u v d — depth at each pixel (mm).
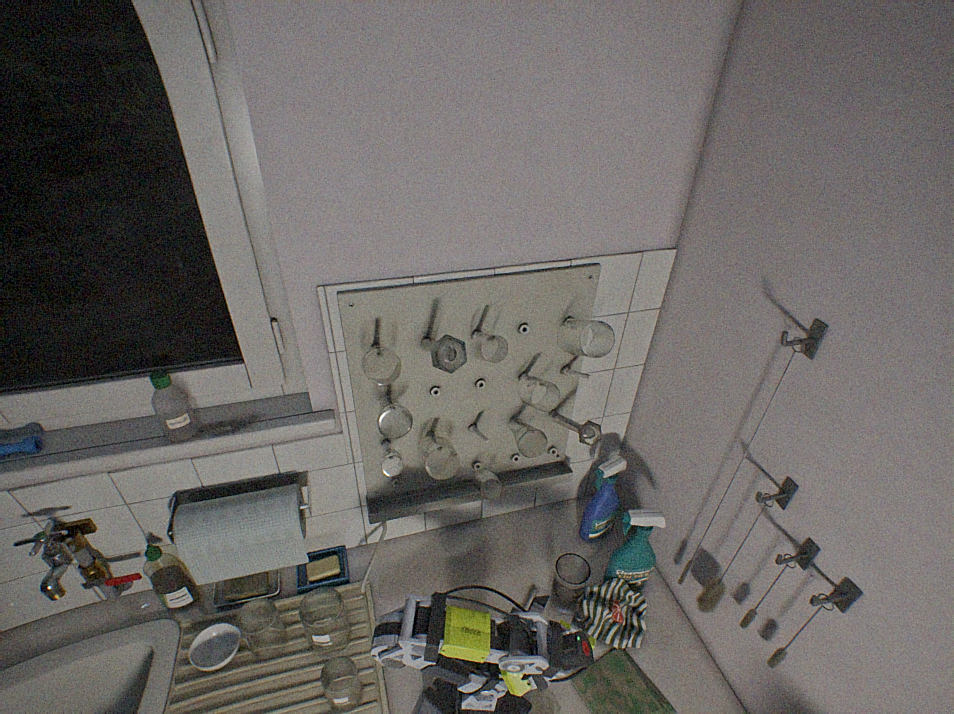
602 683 1054
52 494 976
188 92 707
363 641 1114
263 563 1053
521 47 746
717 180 896
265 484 1103
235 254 858
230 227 830
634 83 821
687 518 1132
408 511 1194
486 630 845
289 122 725
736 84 819
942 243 589
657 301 1100
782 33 735
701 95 862
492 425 1170
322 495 1175
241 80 732
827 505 773
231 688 1028
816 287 738
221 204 806
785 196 765
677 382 1095
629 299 1075
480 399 1111
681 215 995
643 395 1229
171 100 707
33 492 962
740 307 891
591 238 972
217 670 1061
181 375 962
